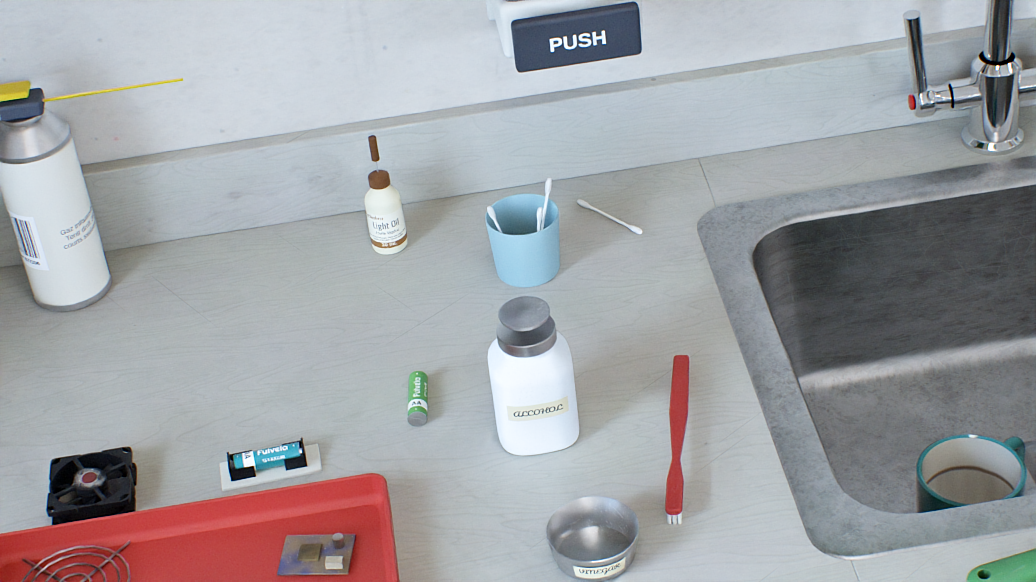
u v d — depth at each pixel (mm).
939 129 1730
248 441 1485
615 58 1680
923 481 1487
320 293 1626
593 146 1708
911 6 1689
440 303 1599
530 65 1529
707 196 1683
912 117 1735
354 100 1669
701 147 1724
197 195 1683
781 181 1690
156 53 1618
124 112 1646
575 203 1694
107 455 1459
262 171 1677
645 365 1511
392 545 1345
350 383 1528
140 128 1657
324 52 1639
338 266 1654
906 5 1688
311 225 1706
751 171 1707
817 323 1706
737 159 1723
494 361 1414
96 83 1627
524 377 1398
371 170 1692
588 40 1523
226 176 1675
